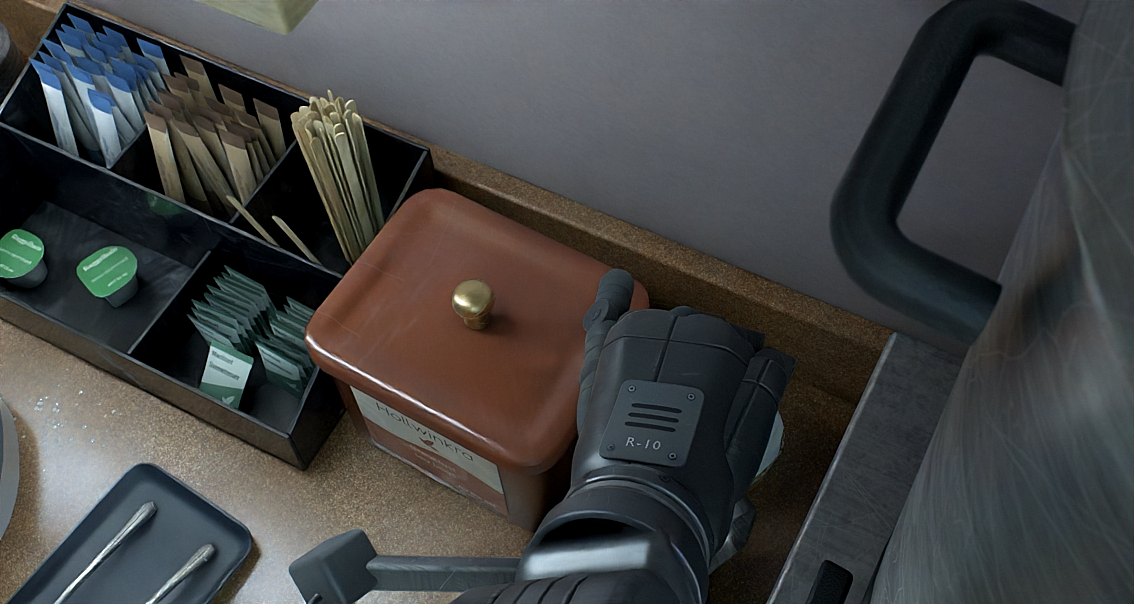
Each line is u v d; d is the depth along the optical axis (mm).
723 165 679
